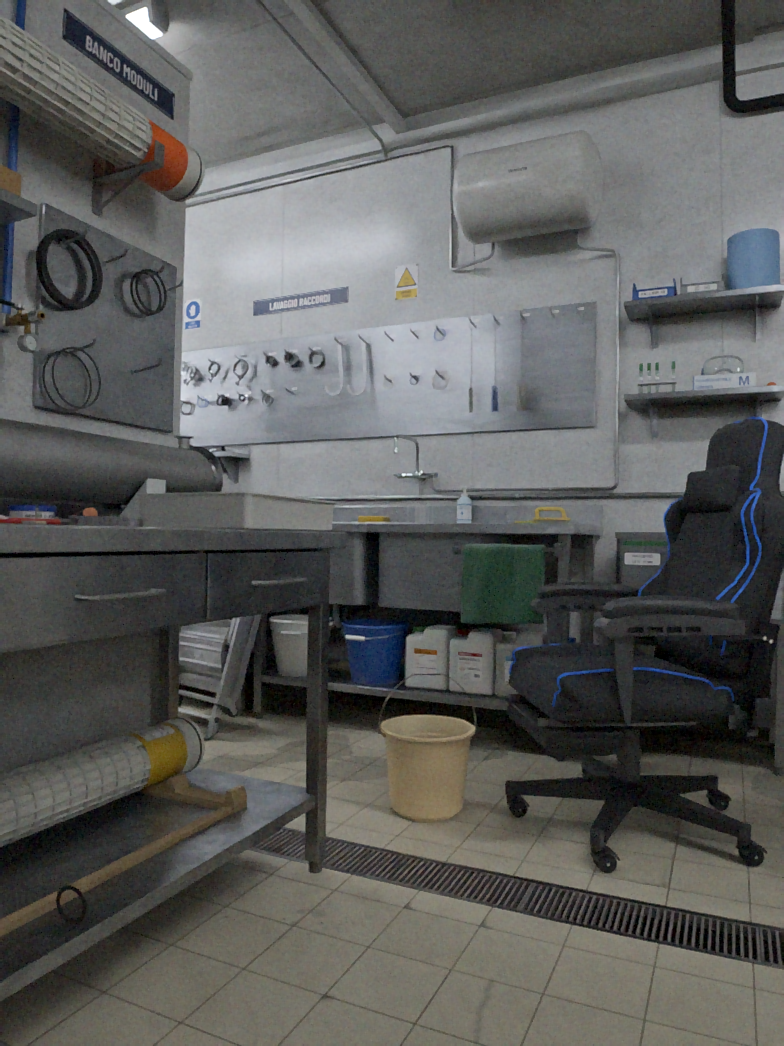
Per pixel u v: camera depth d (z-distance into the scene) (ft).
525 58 10.492
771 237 9.379
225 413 13.794
